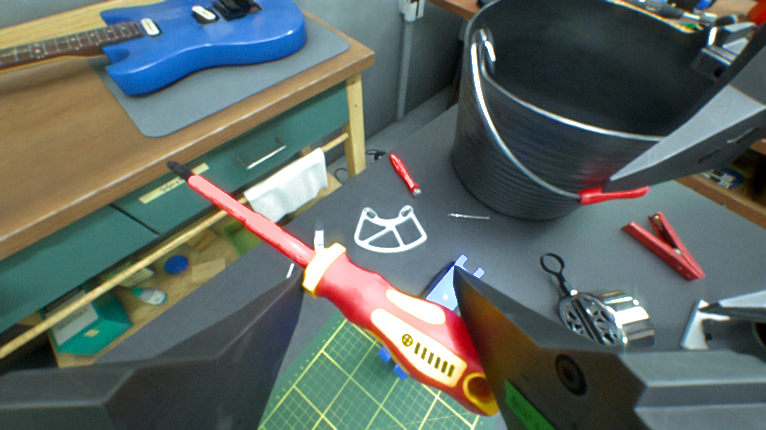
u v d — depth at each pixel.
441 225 0.459
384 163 0.527
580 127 0.262
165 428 0.053
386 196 0.487
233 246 1.027
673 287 0.415
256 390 0.084
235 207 0.130
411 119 1.812
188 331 0.363
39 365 0.948
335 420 0.317
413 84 1.677
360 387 0.334
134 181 0.433
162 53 0.496
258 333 0.084
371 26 1.172
